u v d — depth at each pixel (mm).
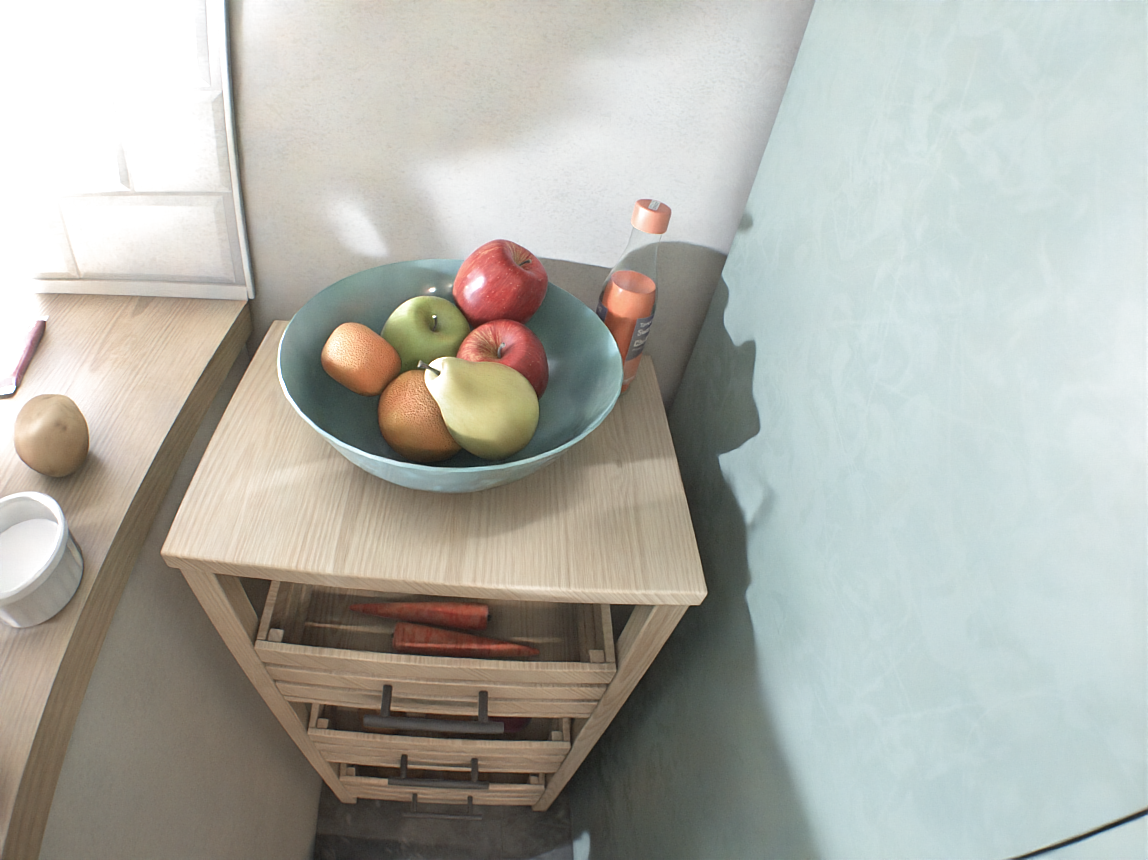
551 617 711
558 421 502
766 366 480
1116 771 150
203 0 369
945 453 271
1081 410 192
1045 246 209
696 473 618
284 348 412
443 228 560
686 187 546
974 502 248
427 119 481
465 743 700
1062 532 196
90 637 321
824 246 397
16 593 266
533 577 426
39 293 529
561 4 419
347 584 404
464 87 464
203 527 394
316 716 680
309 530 414
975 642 235
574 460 518
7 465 370
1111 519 174
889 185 321
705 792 499
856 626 328
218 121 447
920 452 290
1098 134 175
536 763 777
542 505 476
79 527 354
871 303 341
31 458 340
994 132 234
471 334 462
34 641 287
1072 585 188
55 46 357
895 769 271
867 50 334
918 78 286
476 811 1040
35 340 462
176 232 516
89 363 470
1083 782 162
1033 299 217
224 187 493
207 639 534
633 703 753
